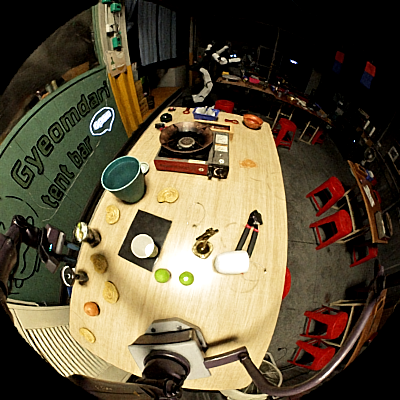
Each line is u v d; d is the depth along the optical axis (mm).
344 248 1173
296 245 1251
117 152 1482
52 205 709
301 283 1041
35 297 338
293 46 2317
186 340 250
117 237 538
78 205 1043
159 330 331
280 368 475
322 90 2840
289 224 1371
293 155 1944
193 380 216
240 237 559
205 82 1923
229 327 376
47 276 569
